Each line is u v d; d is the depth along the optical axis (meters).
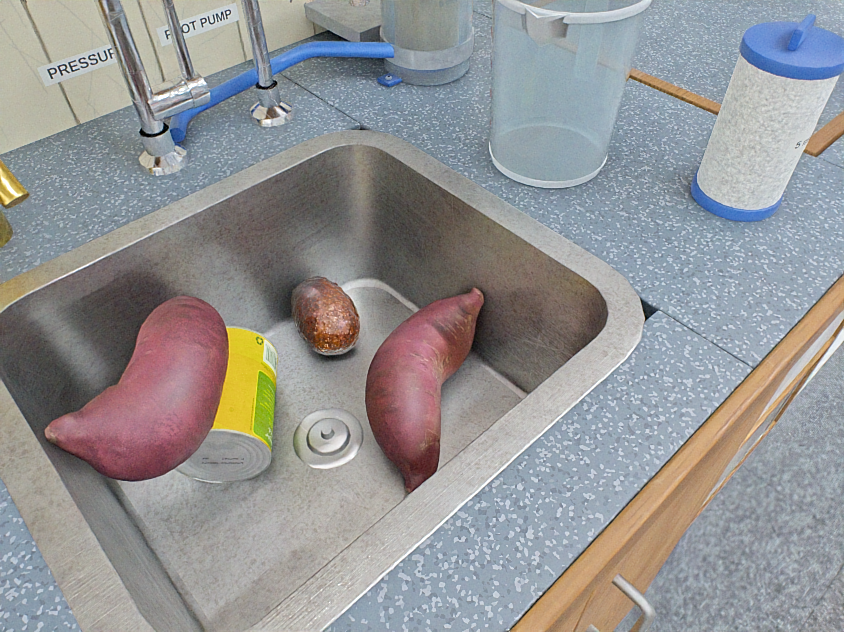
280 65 0.620
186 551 0.485
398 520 0.339
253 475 0.521
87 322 0.496
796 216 0.504
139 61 0.495
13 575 0.322
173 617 0.379
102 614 0.308
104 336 0.511
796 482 1.337
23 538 0.335
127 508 0.506
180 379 0.427
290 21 0.696
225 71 0.669
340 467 0.531
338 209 0.614
